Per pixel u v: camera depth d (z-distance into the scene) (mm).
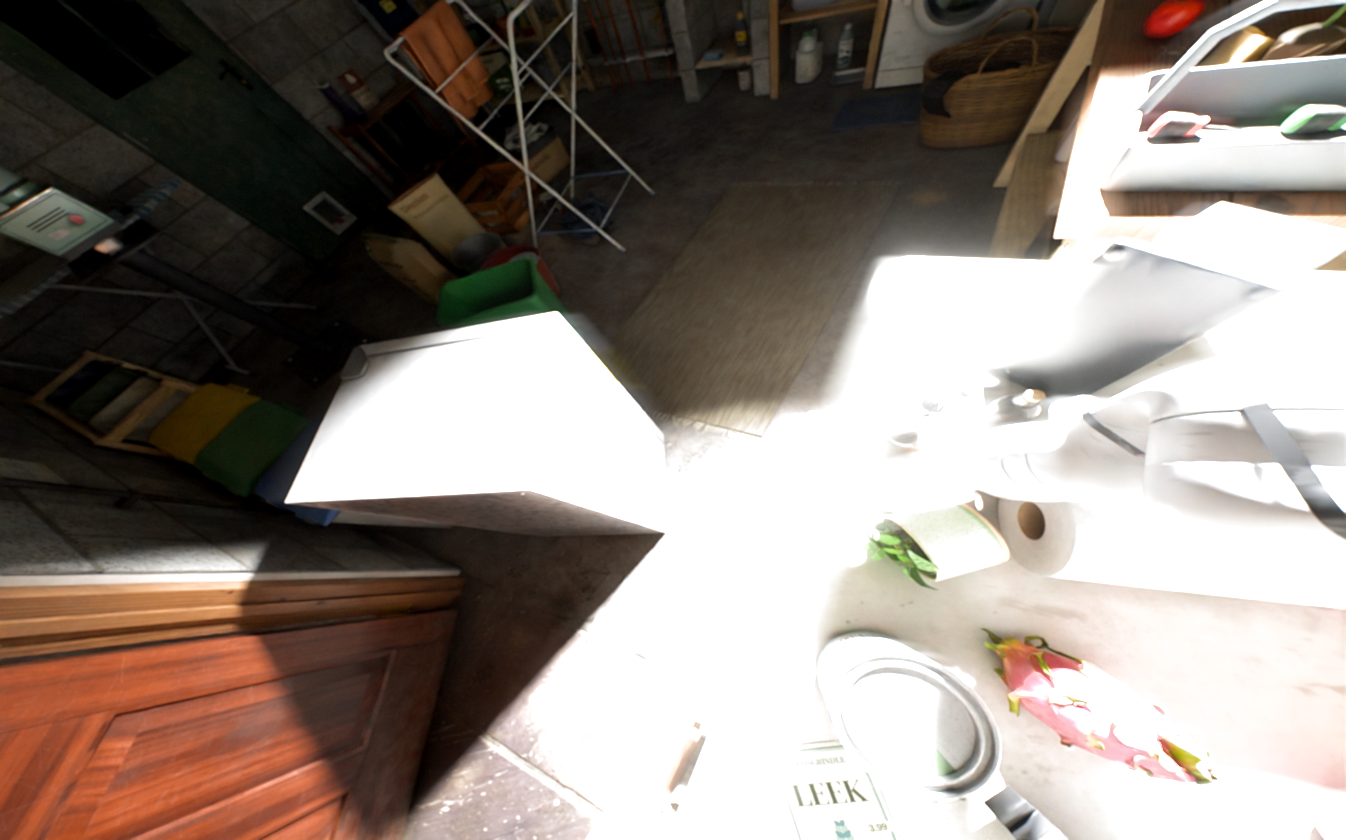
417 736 1190
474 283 1595
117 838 661
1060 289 554
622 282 2049
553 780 1101
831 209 1918
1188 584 315
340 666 1020
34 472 1027
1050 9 1815
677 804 584
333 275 2838
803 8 2184
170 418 1542
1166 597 376
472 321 1474
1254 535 153
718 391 1574
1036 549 372
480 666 1296
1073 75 1330
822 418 572
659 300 1903
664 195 2335
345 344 2388
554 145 2658
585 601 1312
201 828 746
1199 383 171
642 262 2087
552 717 1173
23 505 836
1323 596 292
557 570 1387
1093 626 379
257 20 2331
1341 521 133
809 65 2456
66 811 619
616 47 3001
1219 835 305
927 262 633
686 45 2482
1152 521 313
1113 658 365
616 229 2289
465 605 1411
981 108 1719
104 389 1788
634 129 2826
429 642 1266
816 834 356
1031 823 311
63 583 659
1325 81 526
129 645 756
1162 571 313
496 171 2614
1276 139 546
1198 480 163
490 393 728
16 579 617
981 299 577
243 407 1466
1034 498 290
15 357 2032
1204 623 362
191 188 2333
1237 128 559
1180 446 172
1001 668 381
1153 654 360
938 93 1642
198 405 1538
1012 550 411
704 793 390
